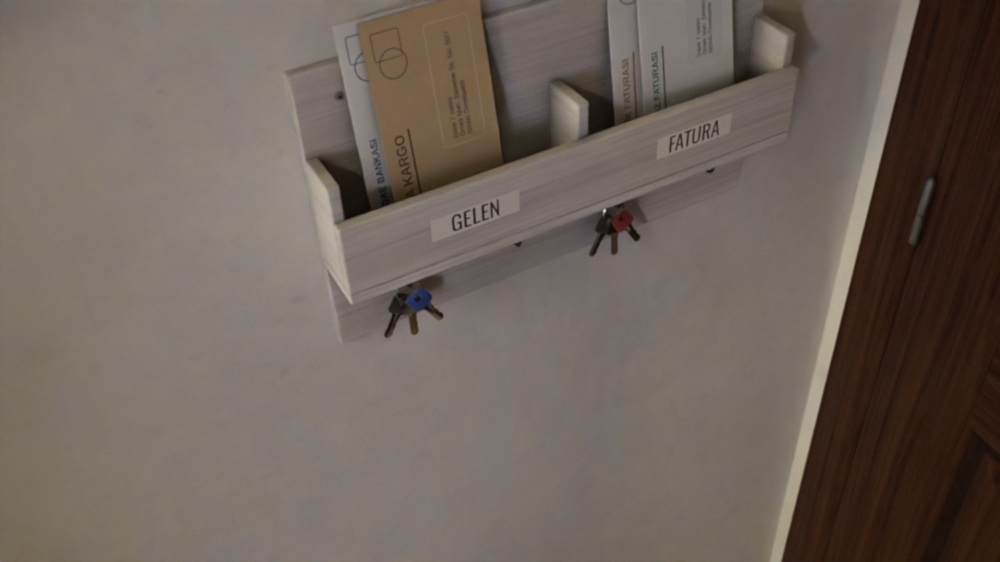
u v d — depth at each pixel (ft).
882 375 4.548
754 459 5.313
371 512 3.946
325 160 2.861
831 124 4.003
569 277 3.738
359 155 2.855
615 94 3.193
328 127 2.804
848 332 4.697
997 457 4.146
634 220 3.677
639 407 4.476
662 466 4.873
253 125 2.729
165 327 2.961
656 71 3.206
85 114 2.482
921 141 3.878
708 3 3.197
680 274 4.069
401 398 3.655
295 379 3.340
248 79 2.645
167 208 2.742
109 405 3.021
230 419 3.296
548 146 3.257
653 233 3.836
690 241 3.978
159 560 3.506
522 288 3.643
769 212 4.131
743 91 3.261
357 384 3.500
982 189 3.686
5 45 2.299
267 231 2.948
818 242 4.439
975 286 3.879
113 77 2.464
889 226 4.193
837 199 4.323
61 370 2.867
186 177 2.717
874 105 4.073
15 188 2.500
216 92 2.621
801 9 3.542
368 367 3.479
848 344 4.727
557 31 3.011
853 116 4.045
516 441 4.158
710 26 3.237
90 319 2.819
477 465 4.118
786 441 5.380
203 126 2.657
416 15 2.738
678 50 3.215
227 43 2.560
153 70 2.504
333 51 2.723
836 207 4.354
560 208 3.146
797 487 5.614
